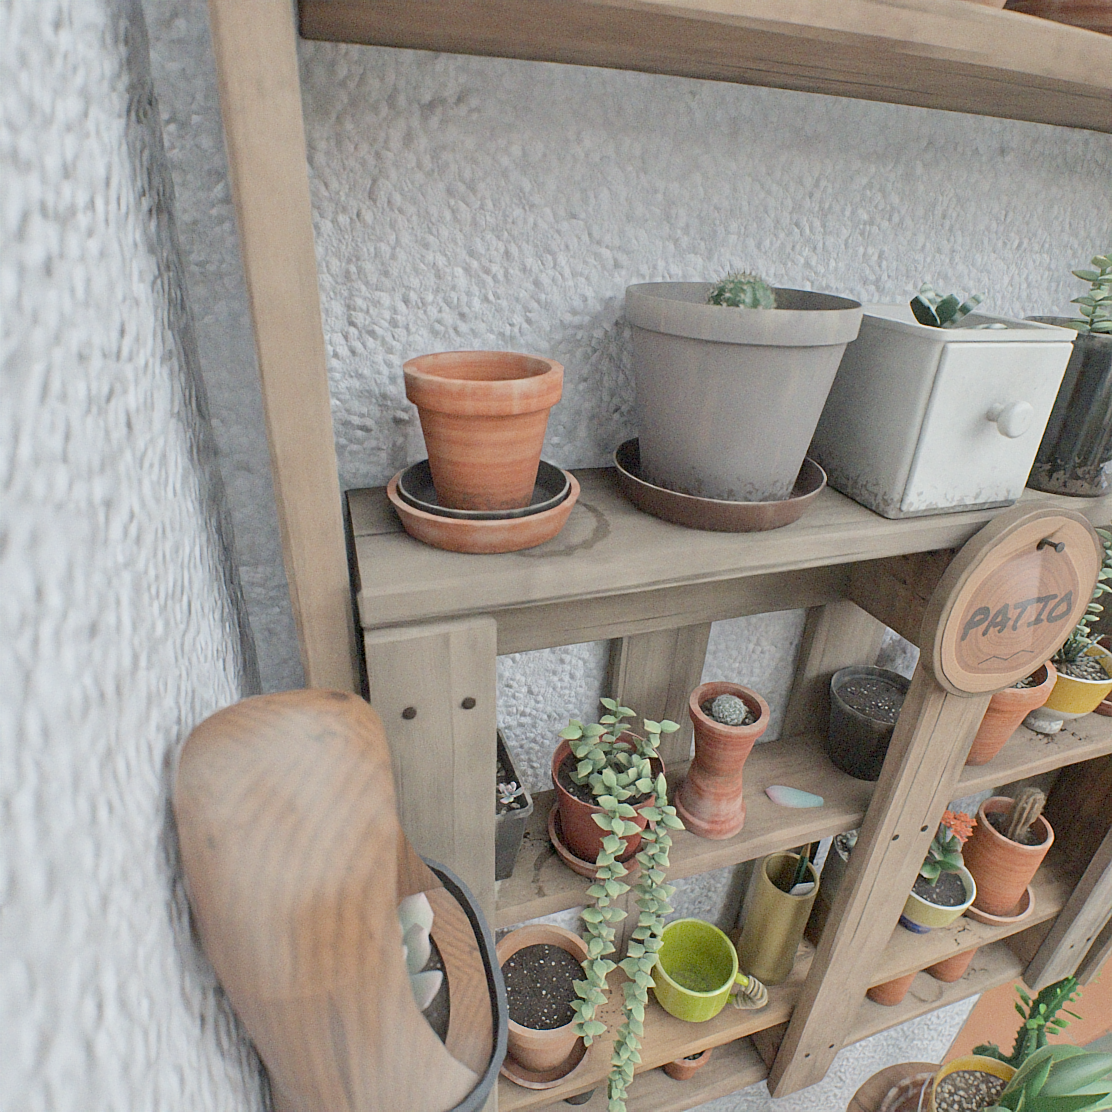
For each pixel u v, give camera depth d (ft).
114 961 0.438
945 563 1.282
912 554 1.355
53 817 0.381
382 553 0.980
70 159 0.535
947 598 1.159
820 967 1.769
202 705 0.794
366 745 0.616
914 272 1.380
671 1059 1.833
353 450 1.193
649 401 1.079
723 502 1.032
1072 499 1.274
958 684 1.252
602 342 1.246
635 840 1.391
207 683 0.835
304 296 0.757
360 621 1.222
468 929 0.977
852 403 1.195
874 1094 2.525
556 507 1.003
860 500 1.203
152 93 0.859
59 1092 0.344
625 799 1.355
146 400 0.704
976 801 2.429
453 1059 0.758
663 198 1.167
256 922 0.526
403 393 1.177
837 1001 1.859
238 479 1.155
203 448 0.993
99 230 0.592
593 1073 1.767
